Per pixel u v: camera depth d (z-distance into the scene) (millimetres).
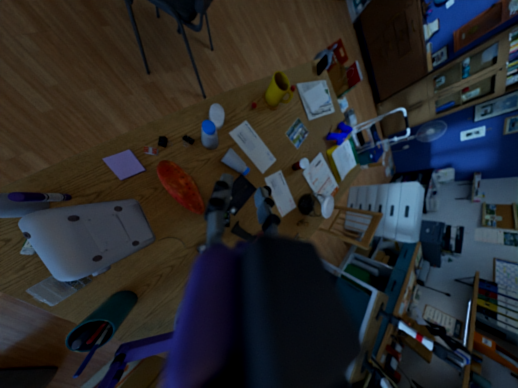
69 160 277
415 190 1366
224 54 1072
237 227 453
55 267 200
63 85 663
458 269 1573
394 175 3169
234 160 414
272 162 548
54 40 636
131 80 800
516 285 1226
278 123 554
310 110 632
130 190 334
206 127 324
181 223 398
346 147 799
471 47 1563
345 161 809
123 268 333
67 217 214
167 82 894
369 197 1807
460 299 1386
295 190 620
